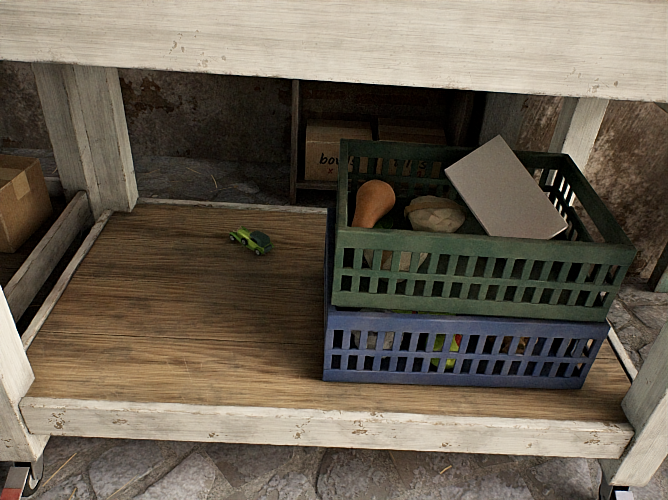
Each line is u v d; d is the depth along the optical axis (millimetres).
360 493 971
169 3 474
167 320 983
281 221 1265
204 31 488
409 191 1014
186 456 1010
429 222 903
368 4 474
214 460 1006
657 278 1472
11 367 792
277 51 497
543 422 848
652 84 514
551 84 514
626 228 1444
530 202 884
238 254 1153
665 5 474
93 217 1409
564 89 517
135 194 1283
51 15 480
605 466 927
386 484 989
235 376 889
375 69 506
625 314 1410
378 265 763
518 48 495
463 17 480
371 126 1887
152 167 1880
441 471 1014
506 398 888
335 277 776
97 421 834
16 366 806
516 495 987
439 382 887
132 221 1227
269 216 1279
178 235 1195
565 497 989
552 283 773
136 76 1789
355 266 764
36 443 878
